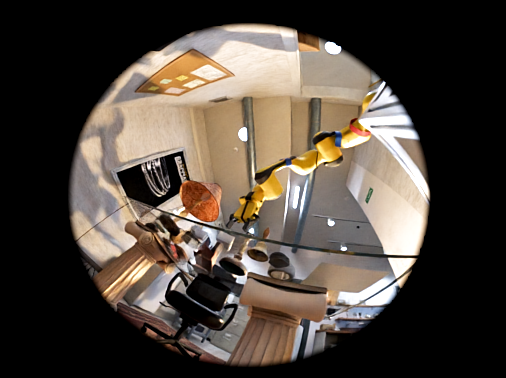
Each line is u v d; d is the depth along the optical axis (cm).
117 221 115.6
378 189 123.5
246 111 185.0
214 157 279.4
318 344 119.3
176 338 55.9
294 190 305.1
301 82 135.9
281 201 274.2
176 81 83.2
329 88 134.9
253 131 204.1
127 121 106.8
